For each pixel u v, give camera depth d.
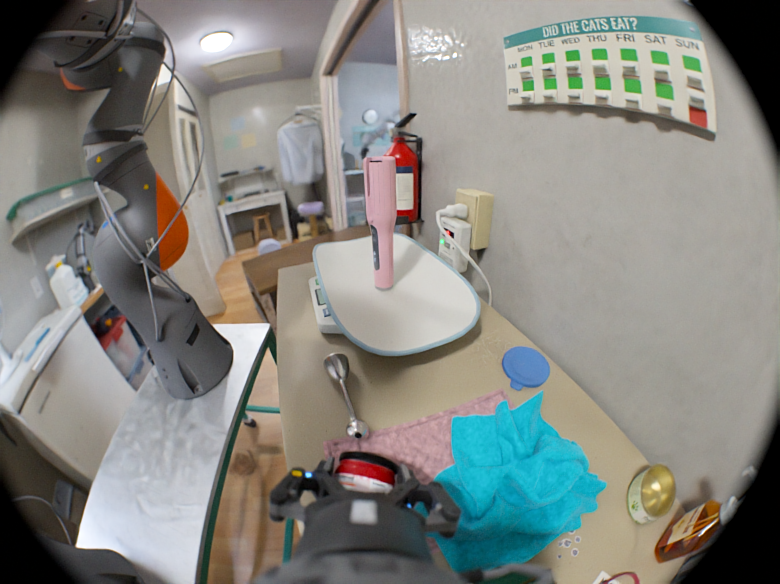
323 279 0.491
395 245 0.676
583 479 0.151
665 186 0.126
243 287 2.269
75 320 0.479
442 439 0.266
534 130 0.296
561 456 0.170
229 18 0.757
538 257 0.374
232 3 0.602
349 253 0.672
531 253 0.388
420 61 0.494
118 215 0.265
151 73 0.186
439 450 0.253
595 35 0.100
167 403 0.403
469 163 0.483
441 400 0.324
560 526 0.117
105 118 0.154
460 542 0.146
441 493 0.144
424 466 0.236
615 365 0.237
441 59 0.420
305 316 0.515
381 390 0.348
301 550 0.062
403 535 0.073
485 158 0.431
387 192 0.388
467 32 0.305
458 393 0.331
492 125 0.379
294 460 0.248
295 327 0.484
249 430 0.991
